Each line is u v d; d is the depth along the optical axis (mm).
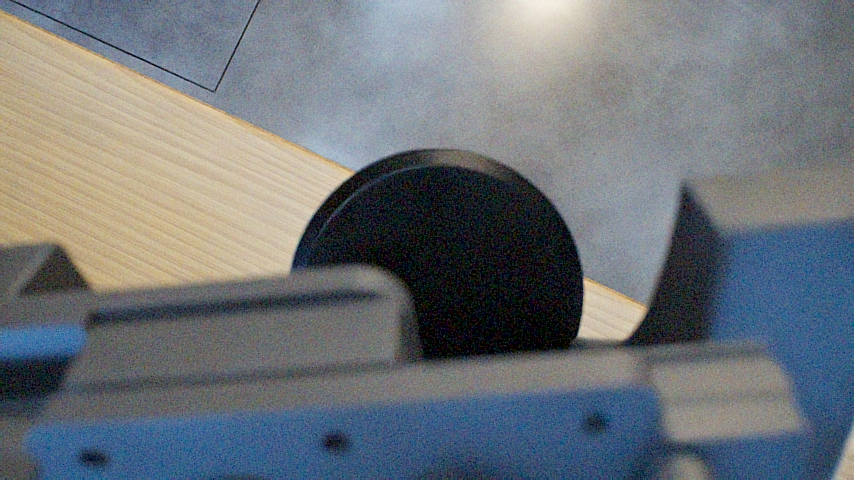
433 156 147
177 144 460
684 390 57
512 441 54
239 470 56
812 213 65
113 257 457
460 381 52
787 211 65
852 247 65
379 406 51
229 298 63
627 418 52
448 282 148
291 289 63
